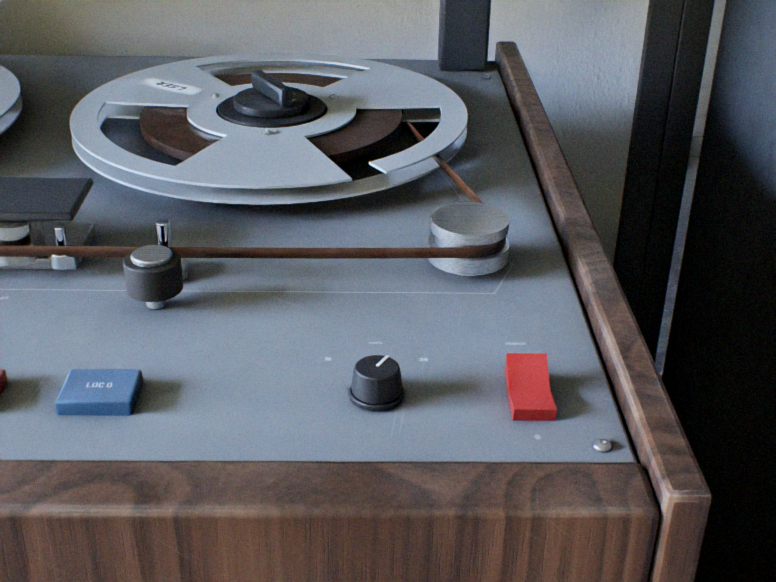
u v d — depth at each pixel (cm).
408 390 47.1
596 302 52.1
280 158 64.5
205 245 59.3
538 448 43.6
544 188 66.7
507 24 101.0
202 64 81.0
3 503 39.4
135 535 39.8
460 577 41.1
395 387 45.6
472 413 45.6
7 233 54.3
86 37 101.0
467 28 86.6
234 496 40.0
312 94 75.2
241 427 44.5
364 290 55.1
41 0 99.3
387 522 39.7
